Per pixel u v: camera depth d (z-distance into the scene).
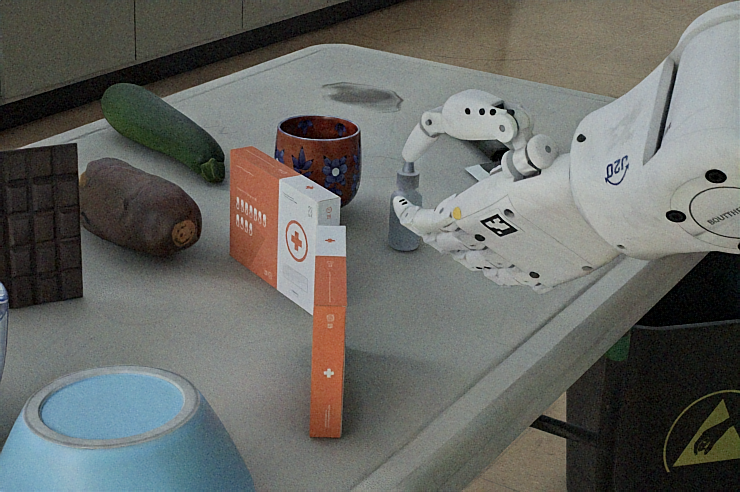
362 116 1.459
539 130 1.442
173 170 1.279
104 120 1.407
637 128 0.634
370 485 0.801
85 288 1.032
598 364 1.945
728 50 0.606
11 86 3.517
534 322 1.013
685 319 2.151
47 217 0.978
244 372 0.921
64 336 0.958
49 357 0.929
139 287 1.038
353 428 0.860
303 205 0.987
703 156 0.577
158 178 1.090
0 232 0.965
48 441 0.714
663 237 0.630
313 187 0.996
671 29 5.067
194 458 0.727
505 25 5.008
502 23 5.035
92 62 3.753
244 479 0.765
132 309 1.003
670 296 2.129
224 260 1.092
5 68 3.484
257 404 0.882
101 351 0.940
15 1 3.457
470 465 0.879
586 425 2.020
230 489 0.745
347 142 1.145
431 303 1.035
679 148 0.585
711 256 2.127
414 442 0.848
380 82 1.582
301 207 0.990
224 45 4.390
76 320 0.982
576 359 1.013
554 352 0.972
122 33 3.828
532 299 1.050
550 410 2.393
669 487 1.991
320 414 0.841
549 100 1.546
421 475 0.817
